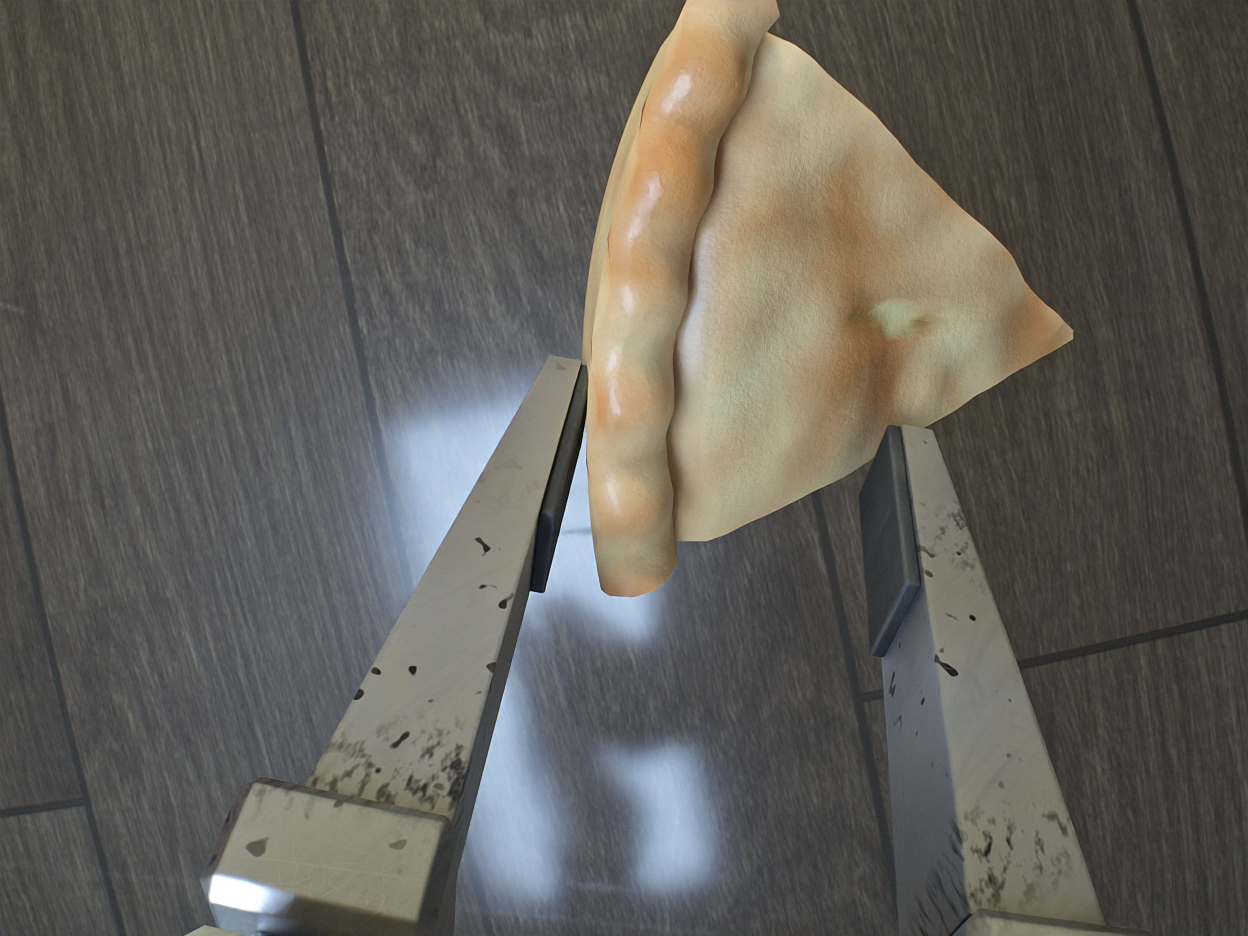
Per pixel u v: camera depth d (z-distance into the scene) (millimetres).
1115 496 407
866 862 416
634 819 422
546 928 426
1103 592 408
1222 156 402
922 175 143
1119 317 406
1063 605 409
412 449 426
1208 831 406
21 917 443
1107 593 408
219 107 430
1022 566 410
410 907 78
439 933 84
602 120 419
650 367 122
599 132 419
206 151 430
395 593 428
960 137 409
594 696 423
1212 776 406
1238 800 405
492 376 423
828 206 135
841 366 141
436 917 79
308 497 430
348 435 428
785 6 413
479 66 422
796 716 417
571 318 421
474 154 422
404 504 427
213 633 434
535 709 424
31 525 439
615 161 145
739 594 418
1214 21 401
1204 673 406
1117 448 407
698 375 130
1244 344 402
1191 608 406
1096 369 407
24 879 442
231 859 79
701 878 421
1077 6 405
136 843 438
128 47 432
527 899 426
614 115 418
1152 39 403
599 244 141
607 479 125
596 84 419
